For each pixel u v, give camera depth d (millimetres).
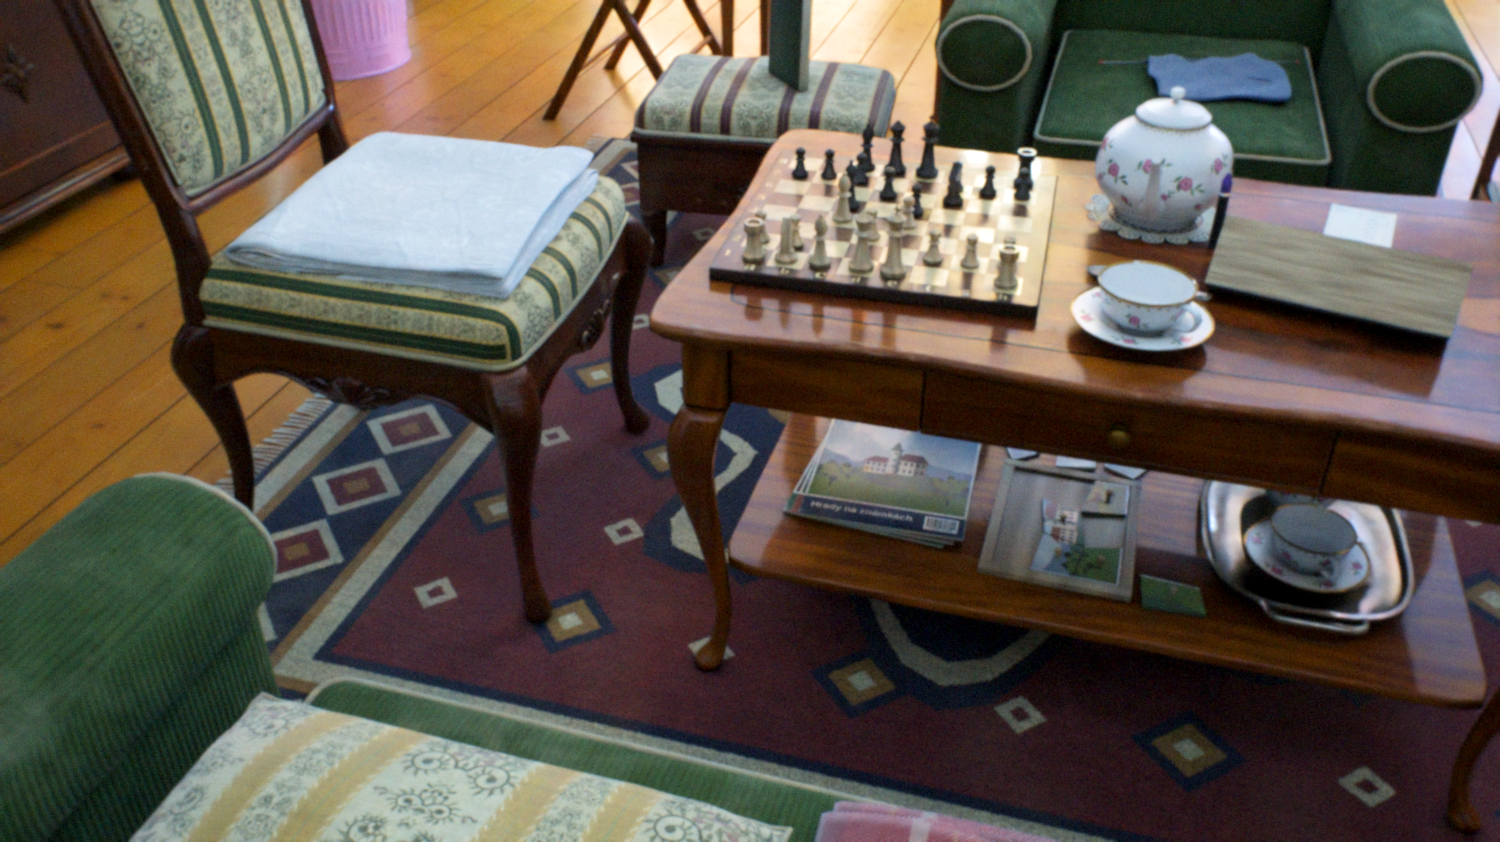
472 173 1768
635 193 2917
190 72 1542
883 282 1396
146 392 2221
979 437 1362
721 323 1352
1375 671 1425
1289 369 1277
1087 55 2348
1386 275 1321
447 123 3301
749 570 1574
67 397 2208
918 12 4141
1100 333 1299
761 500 1682
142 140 1493
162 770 917
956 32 1988
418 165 1788
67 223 2790
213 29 1578
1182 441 1294
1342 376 1266
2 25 2542
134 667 853
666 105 2411
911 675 1648
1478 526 1910
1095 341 1322
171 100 1520
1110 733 1567
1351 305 1327
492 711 1016
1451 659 1441
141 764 894
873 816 895
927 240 1484
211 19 1575
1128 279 1352
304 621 1729
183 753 937
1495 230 1547
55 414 2163
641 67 3677
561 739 982
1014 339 1325
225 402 1689
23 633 825
